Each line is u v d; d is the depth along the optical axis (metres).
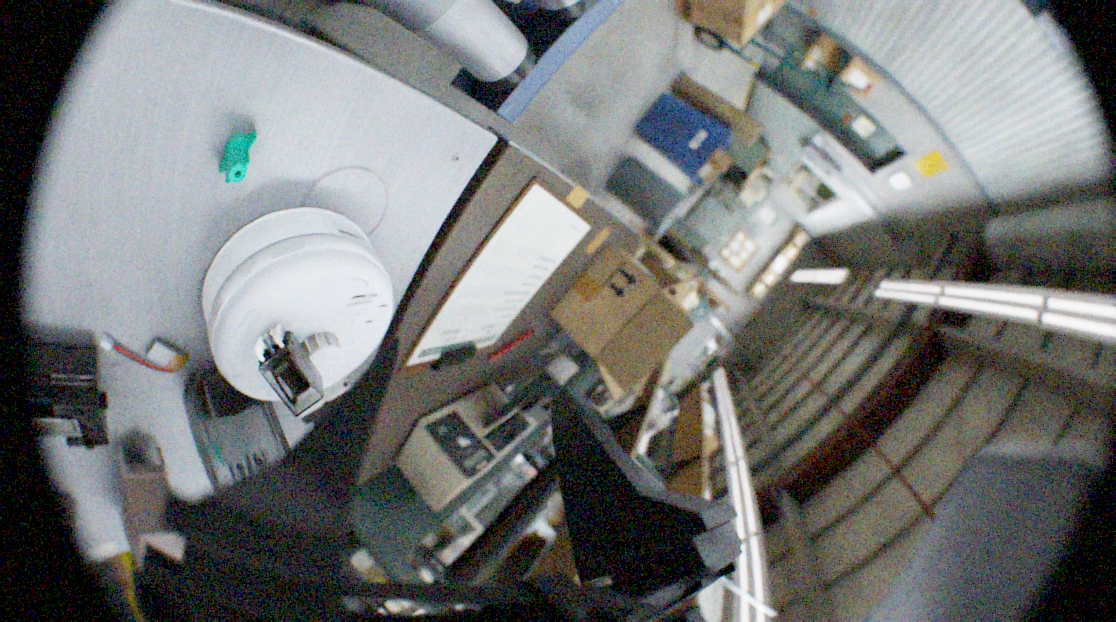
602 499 0.098
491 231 0.313
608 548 0.089
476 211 0.273
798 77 2.550
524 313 0.597
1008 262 0.902
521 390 1.299
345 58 0.095
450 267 0.305
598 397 7.863
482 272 0.355
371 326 0.188
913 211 2.311
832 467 2.299
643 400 1.653
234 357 0.099
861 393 2.773
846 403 2.931
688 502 0.084
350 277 0.147
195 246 0.081
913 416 1.747
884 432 2.006
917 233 2.479
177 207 0.061
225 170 0.072
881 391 2.084
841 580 1.201
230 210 0.092
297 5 0.318
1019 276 0.899
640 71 1.624
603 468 0.102
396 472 0.653
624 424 1.498
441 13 0.112
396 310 0.303
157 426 0.075
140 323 0.056
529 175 0.292
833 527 1.745
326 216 0.146
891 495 1.418
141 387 0.060
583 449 0.111
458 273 0.325
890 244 3.270
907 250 2.922
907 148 1.768
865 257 4.313
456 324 0.398
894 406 2.021
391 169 0.171
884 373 2.486
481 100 0.241
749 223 6.409
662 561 0.073
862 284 4.316
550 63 0.205
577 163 2.005
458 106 1.015
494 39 0.148
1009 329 0.922
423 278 0.284
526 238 0.377
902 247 3.005
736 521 2.111
